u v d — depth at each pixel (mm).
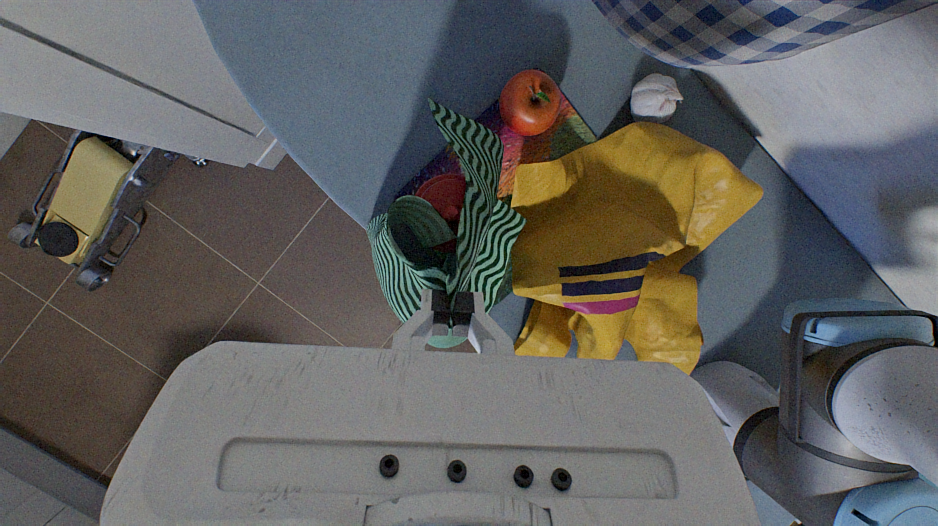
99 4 453
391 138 415
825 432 324
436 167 422
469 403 138
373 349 153
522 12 411
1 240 1176
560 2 413
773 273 488
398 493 115
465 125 323
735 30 226
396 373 144
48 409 1264
